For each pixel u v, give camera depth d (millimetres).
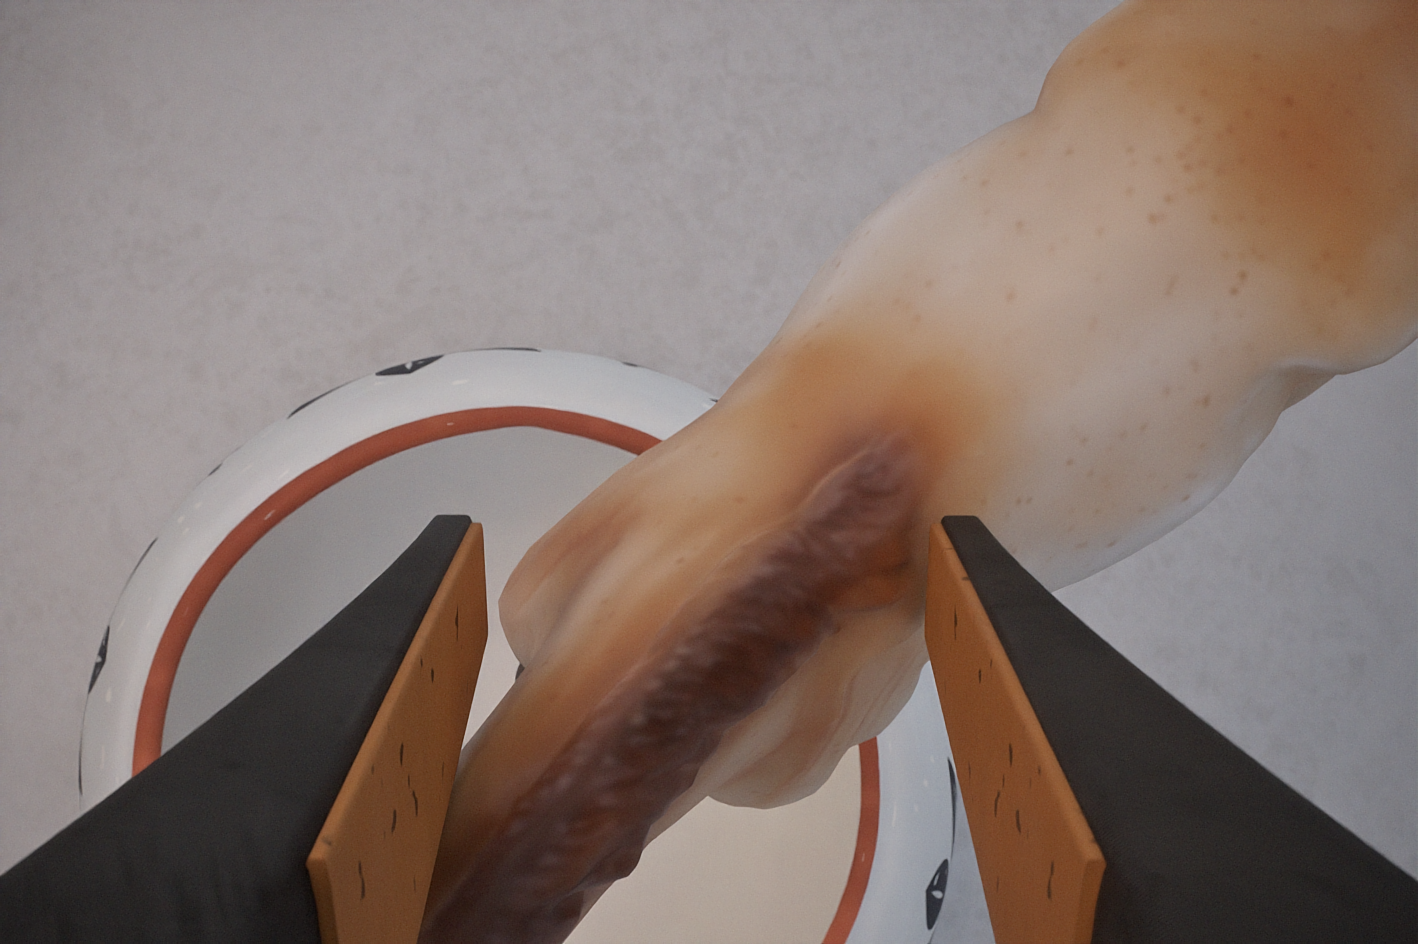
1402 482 463
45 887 83
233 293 446
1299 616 452
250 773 99
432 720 128
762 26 475
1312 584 455
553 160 461
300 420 354
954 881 430
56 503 430
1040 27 482
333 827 95
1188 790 97
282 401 441
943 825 351
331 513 412
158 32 460
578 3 472
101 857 87
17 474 431
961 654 138
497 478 421
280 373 442
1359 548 458
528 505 424
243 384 441
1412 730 449
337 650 121
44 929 79
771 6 476
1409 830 443
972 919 428
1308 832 91
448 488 420
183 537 340
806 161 467
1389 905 82
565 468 421
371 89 461
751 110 469
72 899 82
